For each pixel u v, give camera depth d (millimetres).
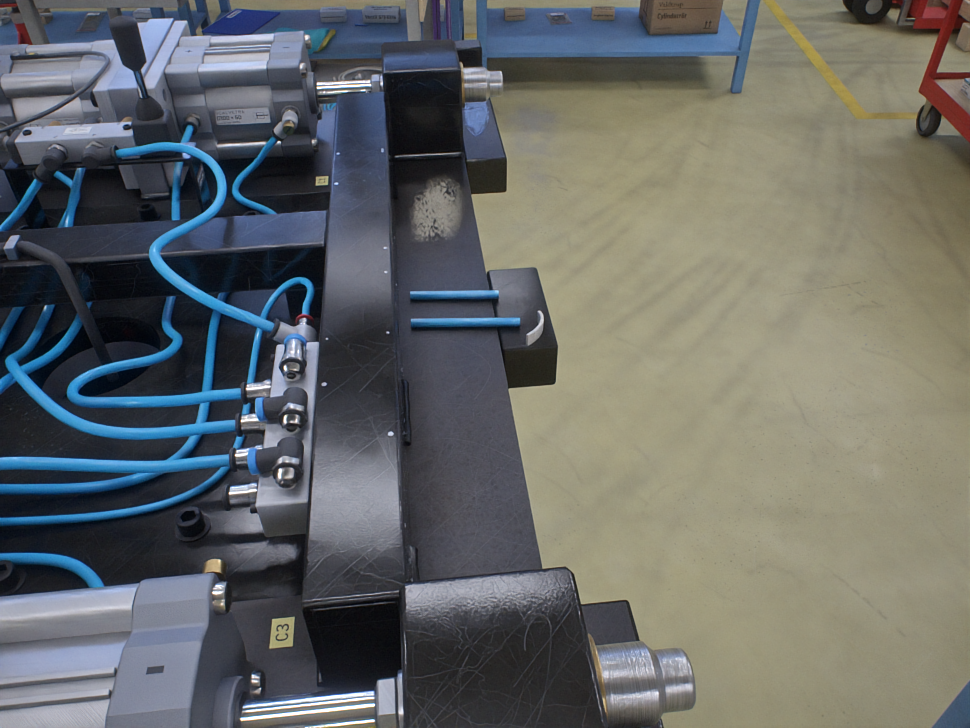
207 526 563
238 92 898
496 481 594
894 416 1983
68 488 579
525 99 3409
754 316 2285
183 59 896
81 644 372
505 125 3223
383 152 798
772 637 1541
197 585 386
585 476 1846
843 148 3050
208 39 938
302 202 899
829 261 2487
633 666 392
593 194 2807
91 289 695
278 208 890
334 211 714
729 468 1861
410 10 2481
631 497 1799
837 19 4116
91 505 580
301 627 506
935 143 3075
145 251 683
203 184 831
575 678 366
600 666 385
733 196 2789
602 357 2157
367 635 445
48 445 624
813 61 3697
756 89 3467
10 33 3546
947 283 2396
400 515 462
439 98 928
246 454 523
